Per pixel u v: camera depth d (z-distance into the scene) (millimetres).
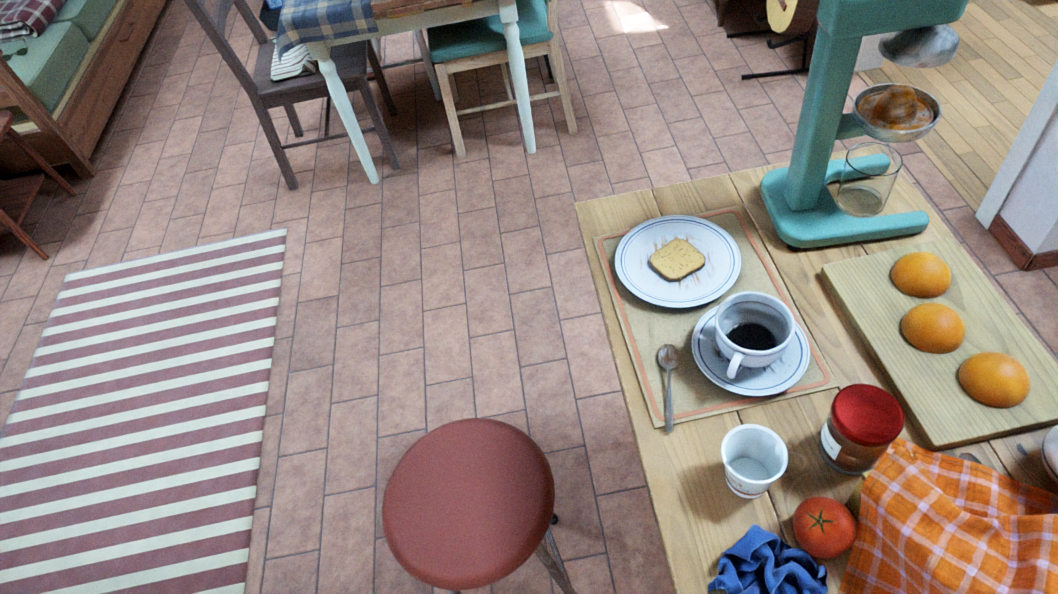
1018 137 1952
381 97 3117
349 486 1862
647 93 2878
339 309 2294
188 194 2821
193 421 2062
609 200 1145
